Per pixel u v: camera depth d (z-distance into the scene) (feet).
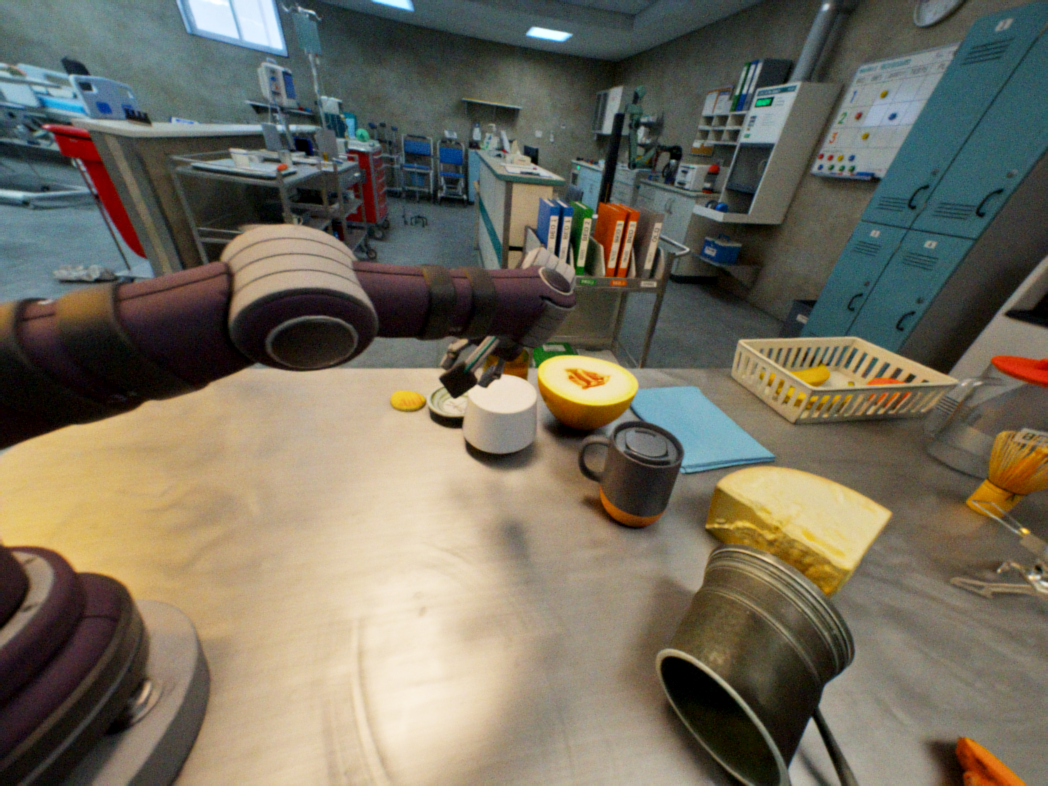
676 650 1.065
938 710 1.291
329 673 1.168
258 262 0.611
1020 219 7.012
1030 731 1.299
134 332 0.582
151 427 1.924
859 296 8.656
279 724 1.084
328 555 1.445
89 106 17.739
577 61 24.343
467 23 20.252
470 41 23.113
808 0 12.169
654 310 6.454
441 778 1.022
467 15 18.845
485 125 24.992
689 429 2.258
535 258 1.052
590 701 1.164
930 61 9.242
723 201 13.415
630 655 1.268
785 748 0.964
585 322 8.195
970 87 7.318
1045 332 6.606
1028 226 7.101
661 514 1.633
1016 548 1.851
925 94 9.248
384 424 2.064
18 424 0.608
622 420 2.297
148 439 1.860
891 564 1.682
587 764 1.065
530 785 1.026
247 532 1.503
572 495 1.774
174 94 22.484
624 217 5.777
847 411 2.617
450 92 23.975
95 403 0.618
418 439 1.990
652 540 1.621
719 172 13.806
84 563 1.401
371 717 1.099
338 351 0.674
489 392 1.892
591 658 1.248
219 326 0.604
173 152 7.748
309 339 0.628
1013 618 1.576
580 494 1.784
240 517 1.553
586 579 1.451
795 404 2.590
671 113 18.600
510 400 1.854
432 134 24.765
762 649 1.041
